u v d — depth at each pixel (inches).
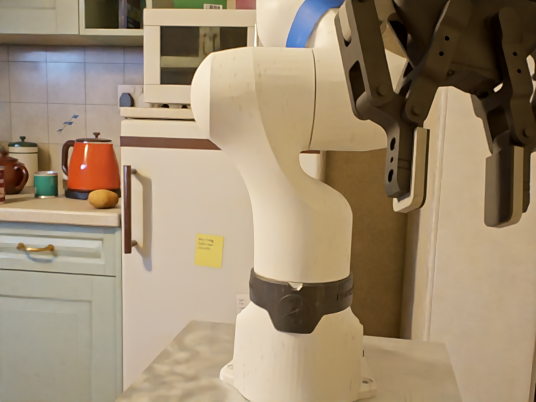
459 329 59.70
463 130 56.75
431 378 29.65
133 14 81.05
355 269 88.92
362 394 27.21
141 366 69.15
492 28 11.94
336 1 27.15
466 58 11.78
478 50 11.87
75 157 76.88
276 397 25.98
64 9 76.21
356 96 11.91
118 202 75.07
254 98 24.14
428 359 32.01
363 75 11.31
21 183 78.26
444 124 57.11
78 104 90.22
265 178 25.08
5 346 72.79
